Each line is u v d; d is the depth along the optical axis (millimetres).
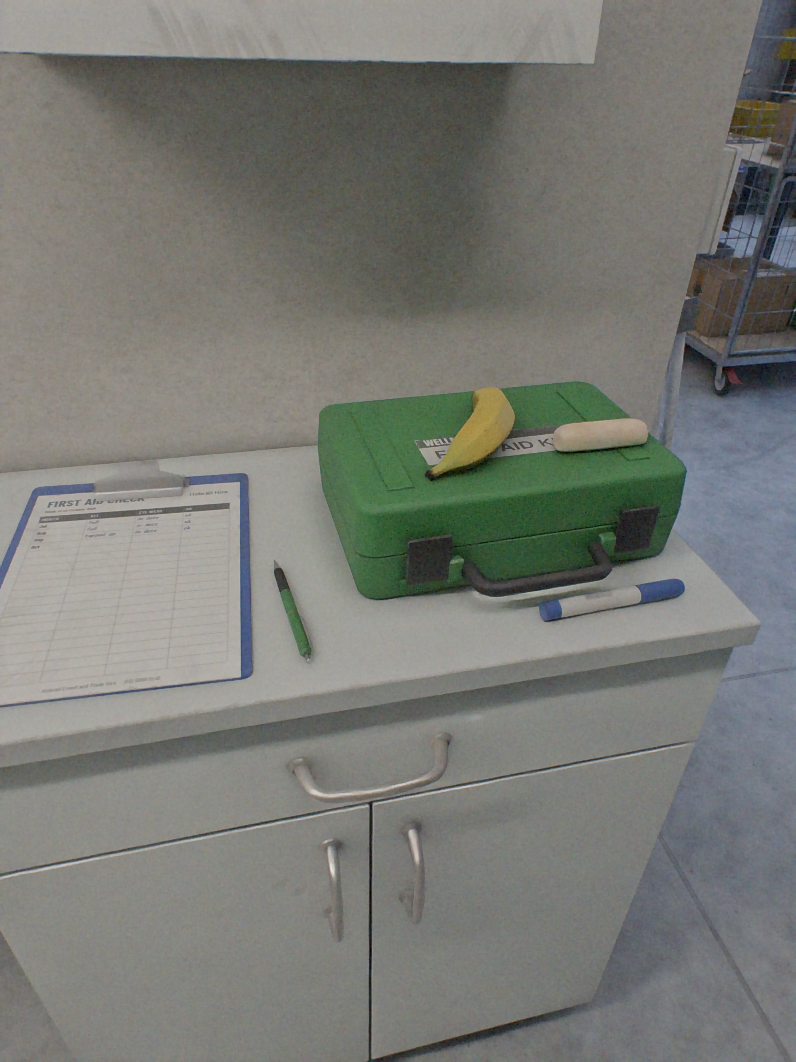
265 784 642
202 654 593
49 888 655
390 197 751
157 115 665
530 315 863
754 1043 1177
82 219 699
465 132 732
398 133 719
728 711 1736
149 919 720
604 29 709
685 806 1524
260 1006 880
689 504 2475
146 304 756
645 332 912
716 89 765
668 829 1479
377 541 614
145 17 488
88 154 670
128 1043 856
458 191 763
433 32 530
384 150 724
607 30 710
